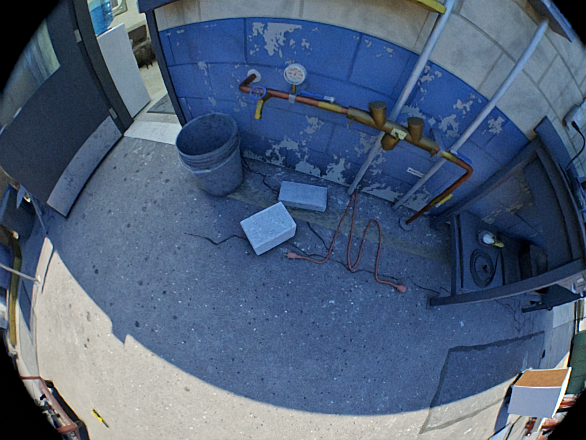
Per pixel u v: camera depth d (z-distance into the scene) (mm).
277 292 832
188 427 430
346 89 604
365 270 924
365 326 803
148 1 196
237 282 826
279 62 560
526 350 674
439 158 724
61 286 527
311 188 1021
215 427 471
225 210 968
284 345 731
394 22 328
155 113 1271
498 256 800
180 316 709
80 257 671
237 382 619
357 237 995
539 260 810
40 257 503
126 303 662
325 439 506
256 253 856
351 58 489
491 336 778
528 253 739
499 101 365
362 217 1050
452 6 177
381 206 1099
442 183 844
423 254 998
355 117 557
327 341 758
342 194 1098
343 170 1018
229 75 637
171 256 822
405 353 747
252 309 784
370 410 597
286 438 496
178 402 497
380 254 969
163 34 420
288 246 931
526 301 908
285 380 655
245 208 987
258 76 623
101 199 867
